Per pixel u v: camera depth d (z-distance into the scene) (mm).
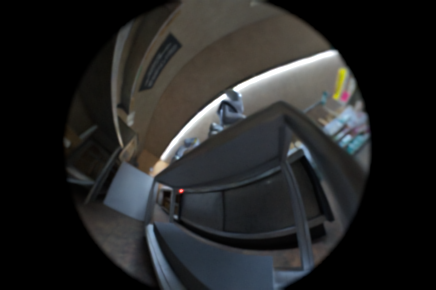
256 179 535
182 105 2213
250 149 247
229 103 422
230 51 820
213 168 340
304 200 187
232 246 258
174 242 120
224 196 719
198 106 2316
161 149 3932
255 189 562
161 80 1000
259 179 539
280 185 418
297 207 103
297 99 1477
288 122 107
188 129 3024
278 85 1388
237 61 1077
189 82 1612
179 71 1234
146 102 1177
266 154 273
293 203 128
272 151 260
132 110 794
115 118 182
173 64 766
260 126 136
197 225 582
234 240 317
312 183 190
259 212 397
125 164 526
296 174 349
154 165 4150
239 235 311
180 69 1178
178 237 176
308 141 61
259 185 559
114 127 218
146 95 953
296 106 1741
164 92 1675
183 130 3043
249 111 2437
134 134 743
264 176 501
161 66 561
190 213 780
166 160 4869
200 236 459
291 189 166
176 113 2416
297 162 384
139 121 1439
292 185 175
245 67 1204
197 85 1733
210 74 1471
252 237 244
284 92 1507
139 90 601
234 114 415
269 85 1508
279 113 111
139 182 611
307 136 57
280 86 1388
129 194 387
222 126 722
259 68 1123
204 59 1043
